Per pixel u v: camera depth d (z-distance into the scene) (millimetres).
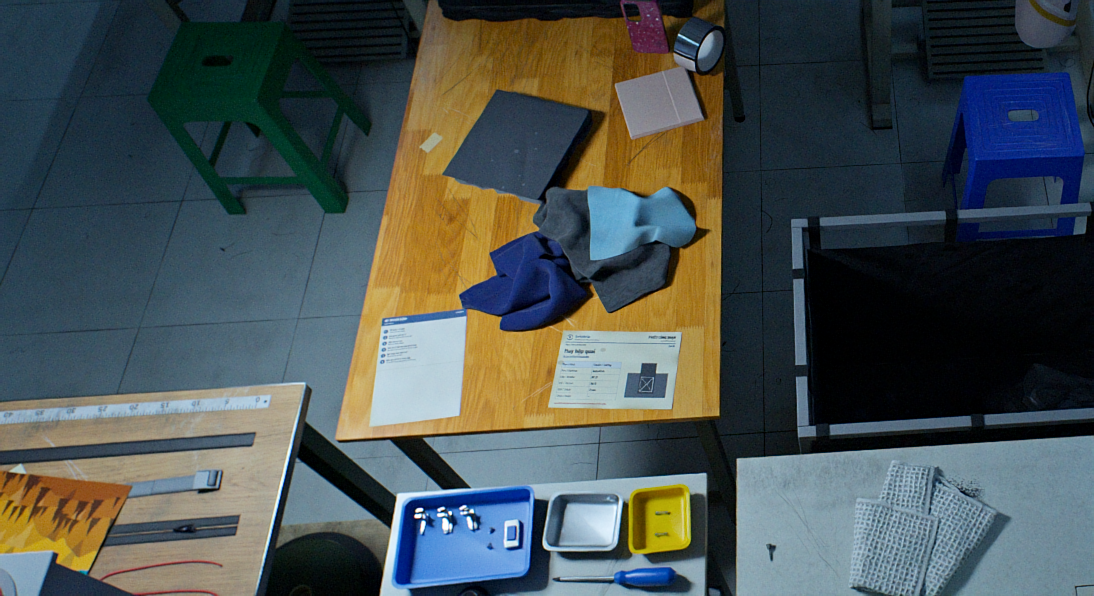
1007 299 2311
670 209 1976
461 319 1879
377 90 3136
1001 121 2527
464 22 2257
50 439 1712
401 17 3160
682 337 1866
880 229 2896
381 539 2252
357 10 3163
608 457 2542
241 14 3291
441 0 2235
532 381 1818
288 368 2657
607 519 1689
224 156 3002
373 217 2898
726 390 2638
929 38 3144
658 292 1914
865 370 2539
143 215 2894
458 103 2140
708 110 2137
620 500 1684
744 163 3009
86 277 2789
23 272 2795
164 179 2958
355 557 2198
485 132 2056
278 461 1696
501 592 1631
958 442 1936
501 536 1673
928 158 3025
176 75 2575
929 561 1647
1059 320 2420
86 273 2795
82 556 1607
